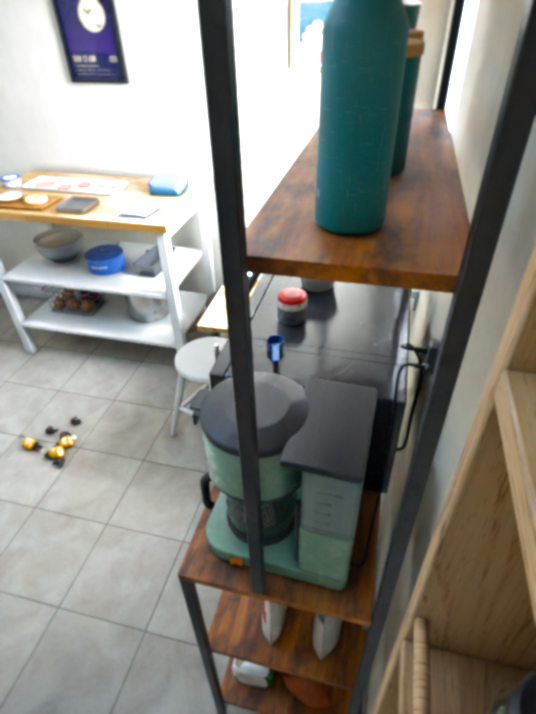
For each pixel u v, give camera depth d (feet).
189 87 7.375
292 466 2.083
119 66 7.418
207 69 1.085
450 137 2.473
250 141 7.648
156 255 8.534
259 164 7.839
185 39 6.983
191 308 9.071
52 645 5.103
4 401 8.165
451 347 1.376
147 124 7.888
